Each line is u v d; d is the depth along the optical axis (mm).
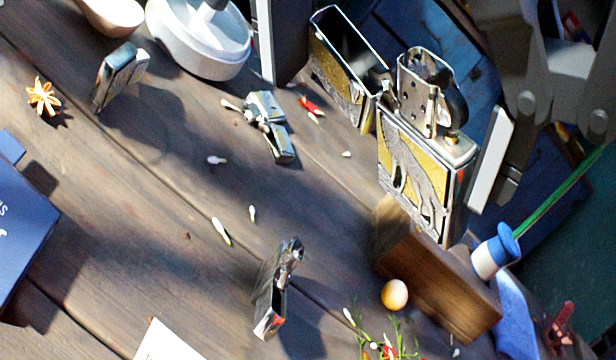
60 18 379
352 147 614
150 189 348
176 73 453
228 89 499
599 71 81
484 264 494
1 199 233
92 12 377
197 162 402
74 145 318
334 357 375
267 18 146
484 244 503
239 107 493
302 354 355
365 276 470
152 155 370
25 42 333
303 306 387
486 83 1960
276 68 159
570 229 2213
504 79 100
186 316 305
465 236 536
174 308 303
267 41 152
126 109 378
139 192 339
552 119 101
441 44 1915
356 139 636
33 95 303
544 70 92
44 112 313
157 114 400
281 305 320
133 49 339
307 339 368
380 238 494
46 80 330
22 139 286
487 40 2021
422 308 496
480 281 495
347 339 398
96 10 401
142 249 312
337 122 626
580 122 91
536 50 90
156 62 441
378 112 147
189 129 419
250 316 343
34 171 281
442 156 130
